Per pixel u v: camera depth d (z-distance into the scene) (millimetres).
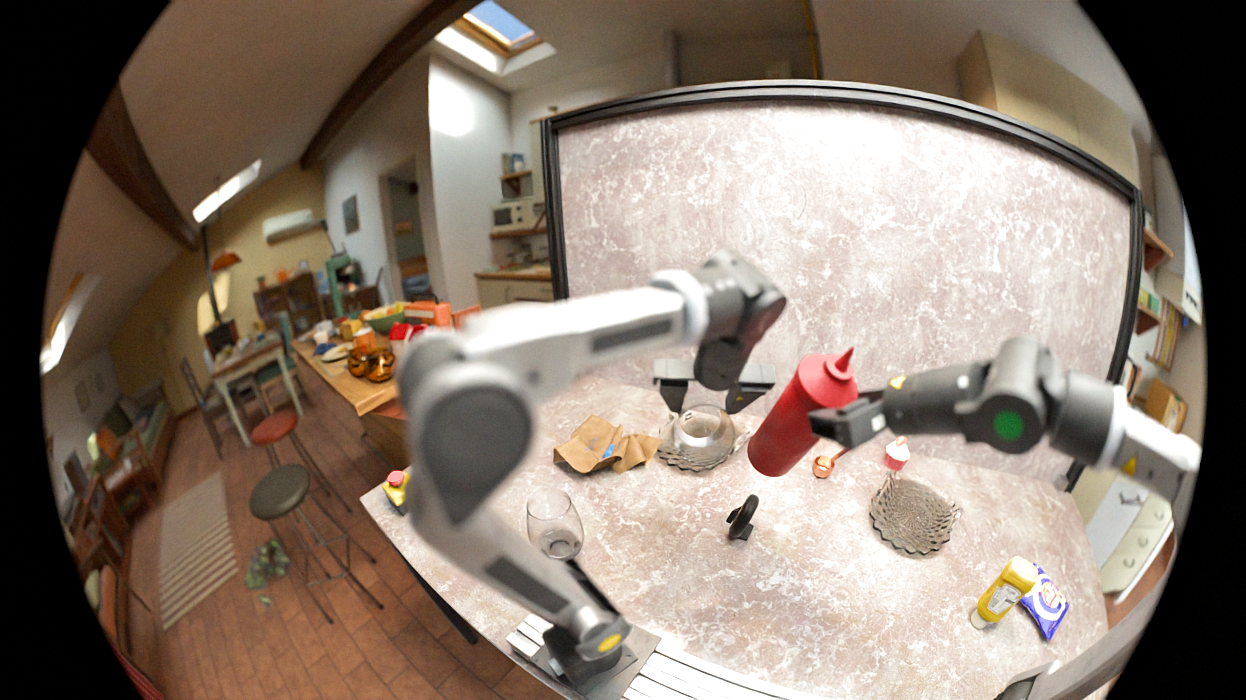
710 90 657
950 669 243
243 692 377
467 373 143
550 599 247
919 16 560
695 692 319
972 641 263
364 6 870
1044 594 217
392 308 1363
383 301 3557
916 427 232
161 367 1894
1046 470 470
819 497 659
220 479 1517
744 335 295
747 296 273
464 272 2850
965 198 467
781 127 640
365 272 3591
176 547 788
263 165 2258
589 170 945
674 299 237
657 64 2001
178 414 2193
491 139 2694
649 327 226
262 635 697
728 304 258
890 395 259
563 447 788
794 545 560
